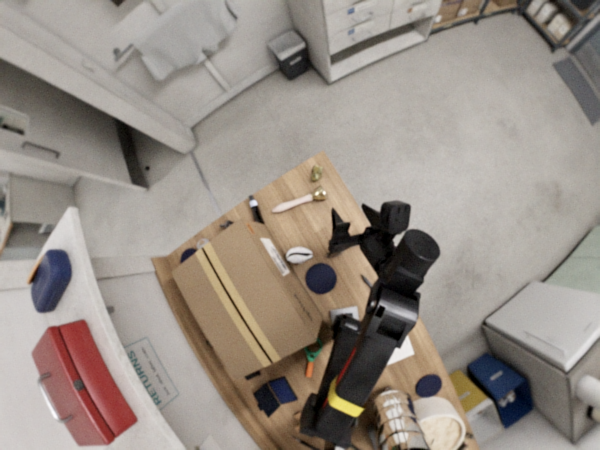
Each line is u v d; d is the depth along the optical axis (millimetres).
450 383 655
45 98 971
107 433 201
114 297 548
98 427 195
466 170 1485
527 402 923
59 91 1132
